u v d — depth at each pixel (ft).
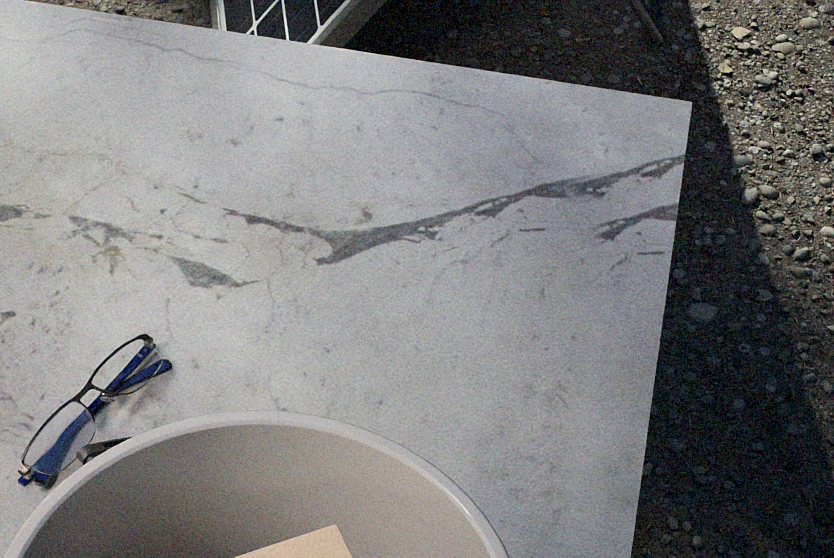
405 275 5.418
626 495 5.031
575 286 5.417
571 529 4.967
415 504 4.130
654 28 9.616
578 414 5.171
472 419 5.150
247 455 4.184
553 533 4.958
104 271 5.390
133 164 5.616
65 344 5.243
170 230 5.481
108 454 4.063
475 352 5.275
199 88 5.795
